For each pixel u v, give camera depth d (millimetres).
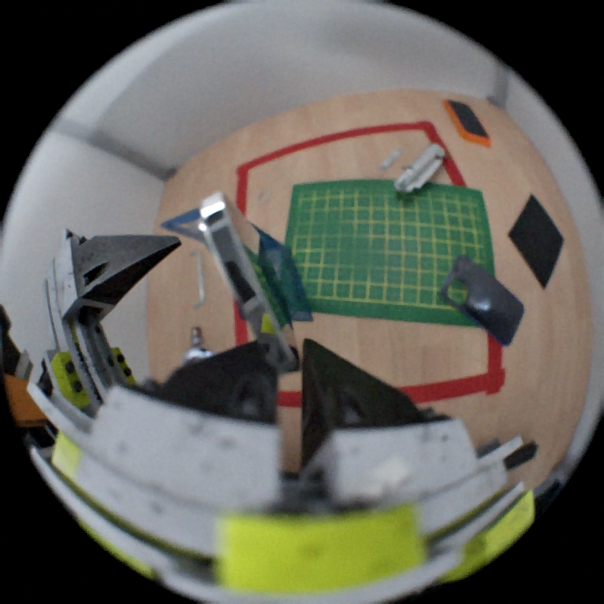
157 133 374
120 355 102
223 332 408
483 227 252
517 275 227
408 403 59
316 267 348
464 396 249
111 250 77
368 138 336
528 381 201
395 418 51
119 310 438
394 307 301
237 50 182
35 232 142
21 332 112
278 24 113
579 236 132
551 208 177
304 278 354
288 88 340
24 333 123
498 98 159
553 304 188
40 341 177
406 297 296
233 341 398
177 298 472
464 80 181
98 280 71
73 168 208
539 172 179
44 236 179
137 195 477
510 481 161
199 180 499
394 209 310
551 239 184
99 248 73
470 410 241
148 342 515
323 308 339
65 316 60
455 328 267
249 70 259
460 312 264
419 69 215
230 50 176
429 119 288
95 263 71
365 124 340
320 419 57
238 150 458
